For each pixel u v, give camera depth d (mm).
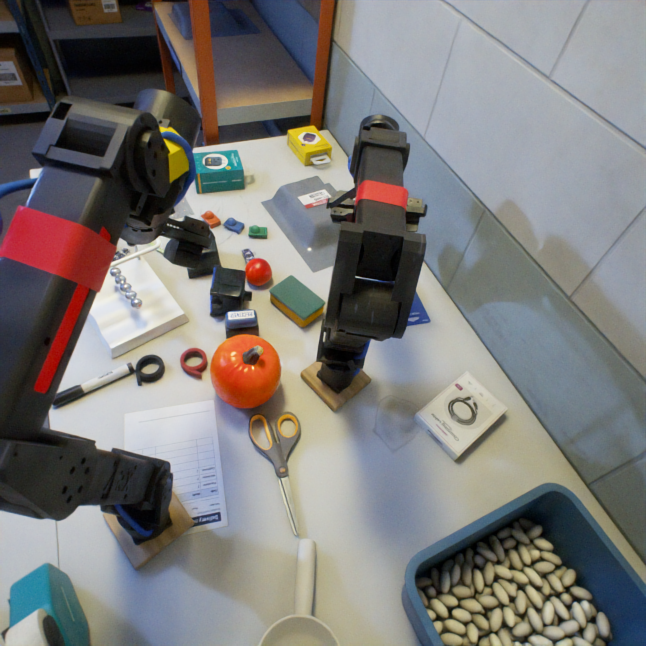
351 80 1165
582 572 652
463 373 881
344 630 613
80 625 551
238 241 1039
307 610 580
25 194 2379
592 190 630
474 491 744
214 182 1113
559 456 796
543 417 825
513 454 790
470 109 805
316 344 889
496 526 660
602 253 639
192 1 1011
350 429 789
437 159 924
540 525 690
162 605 611
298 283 931
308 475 734
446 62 832
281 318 919
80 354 826
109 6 2481
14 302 293
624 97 564
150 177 360
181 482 707
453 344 921
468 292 937
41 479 295
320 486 725
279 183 1181
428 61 876
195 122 440
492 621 609
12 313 291
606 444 713
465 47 781
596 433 725
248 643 595
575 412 753
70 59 2880
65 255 302
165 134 389
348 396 808
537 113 681
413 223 786
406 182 1048
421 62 896
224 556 652
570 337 725
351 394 811
